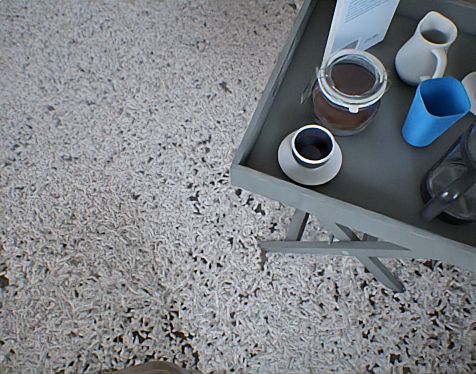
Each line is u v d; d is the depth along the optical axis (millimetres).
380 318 985
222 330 976
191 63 1269
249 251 1044
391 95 697
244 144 613
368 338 960
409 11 747
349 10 608
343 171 648
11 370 957
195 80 1255
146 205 1094
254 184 616
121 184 1121
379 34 717
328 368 935
